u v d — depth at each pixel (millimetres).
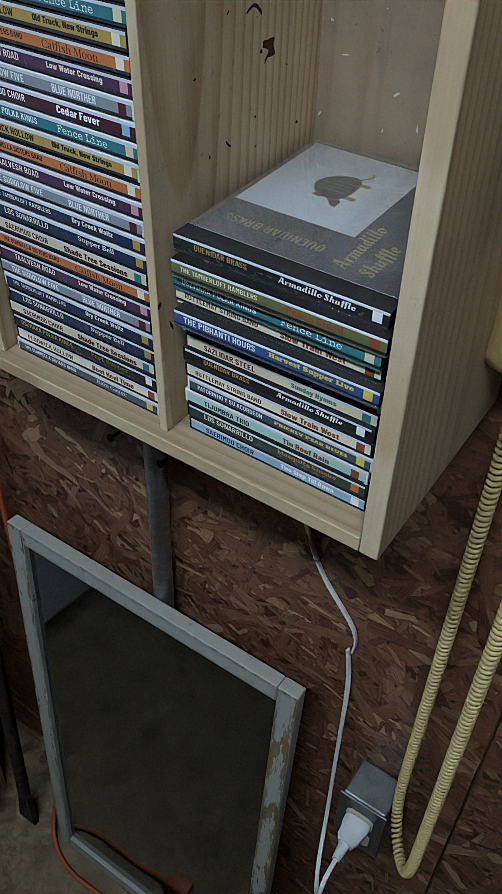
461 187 328
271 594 875
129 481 910
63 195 463
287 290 408
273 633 918
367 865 1127
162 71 384
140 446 857
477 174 338
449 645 694
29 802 1521
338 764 1007
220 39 410
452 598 660
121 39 379
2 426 1009
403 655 800
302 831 1189
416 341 362
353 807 933
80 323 523
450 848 966
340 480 470
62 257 495
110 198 443
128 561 1021
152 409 531
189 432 522
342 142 516
